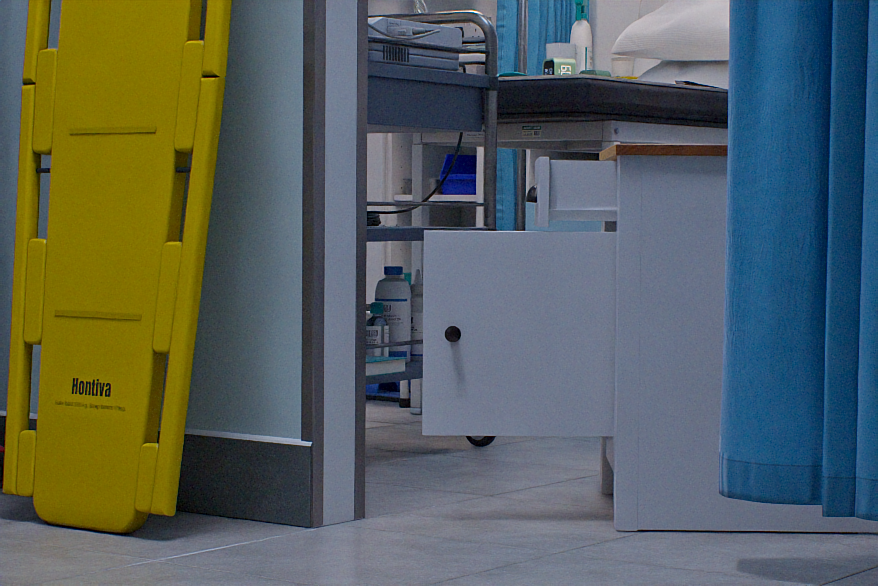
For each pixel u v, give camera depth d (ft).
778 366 8.546
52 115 10.135
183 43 9.649
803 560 9.133
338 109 9.984
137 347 9.669
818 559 9.162
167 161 9.648
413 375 12.490
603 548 9.406
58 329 9.996
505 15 19.568
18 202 10.209
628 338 9.855
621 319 9.852
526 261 10.059
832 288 8.252
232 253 10.186
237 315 10.180
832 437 8.283
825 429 8.288
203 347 10.324
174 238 9.666
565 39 20.116
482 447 13.294
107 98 9.920
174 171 9.636
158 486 9.491
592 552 9.295
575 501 10.899
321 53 9.852
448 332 10.013
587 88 13.870
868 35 8.176
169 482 9.473
